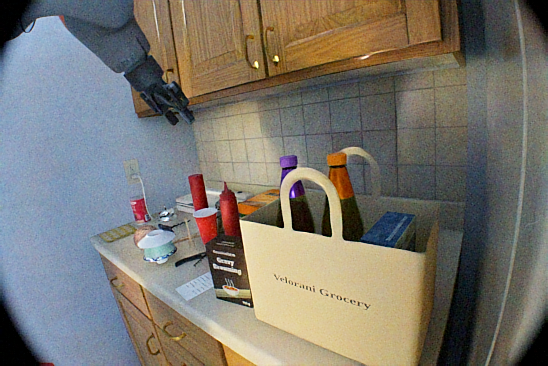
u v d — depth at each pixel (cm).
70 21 40.8
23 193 86.4
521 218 11.2
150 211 127.7
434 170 75.7
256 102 111.6
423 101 73.1
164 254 75.8
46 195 92.9
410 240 40.9
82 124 102.3
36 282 89.3
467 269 76.4
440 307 47.3
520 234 11.1
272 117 108.2
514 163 14.5
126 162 117.2
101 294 109.6
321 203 57.8
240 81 72.4
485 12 39.2
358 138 87.9
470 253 75.0
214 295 60.8
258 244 46.0
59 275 96.4
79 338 101.1
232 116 122.7
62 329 95.9
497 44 23.6
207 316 53.9
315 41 56.2
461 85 66.0
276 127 108.2
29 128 87.1
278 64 63.5
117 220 115.3
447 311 45.9
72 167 100.1
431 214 44.9
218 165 138.1
